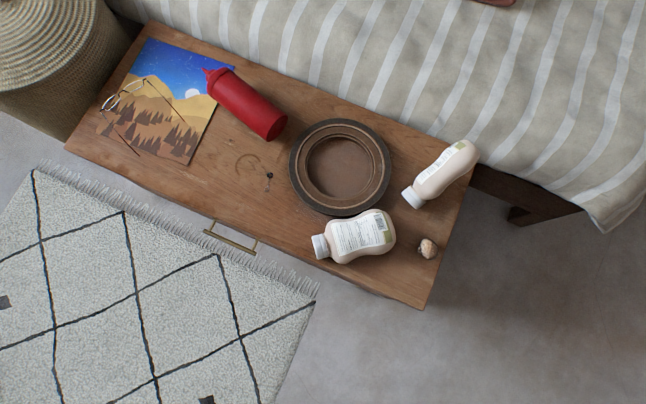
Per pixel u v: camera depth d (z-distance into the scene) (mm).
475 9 838
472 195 1285
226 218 780
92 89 865
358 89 856
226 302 1159
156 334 1128
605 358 1165
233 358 1118
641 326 1194
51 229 1196
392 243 733
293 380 1118
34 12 751
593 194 822
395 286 757
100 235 1197
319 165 817
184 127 825
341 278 1134
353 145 832
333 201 774
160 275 1171
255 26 836
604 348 1173
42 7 756
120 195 1239
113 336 1123
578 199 845
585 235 1263
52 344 1110
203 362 1114
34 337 1114
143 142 812
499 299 1199
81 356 1107
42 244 1183
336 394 1112
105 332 1124
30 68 748
